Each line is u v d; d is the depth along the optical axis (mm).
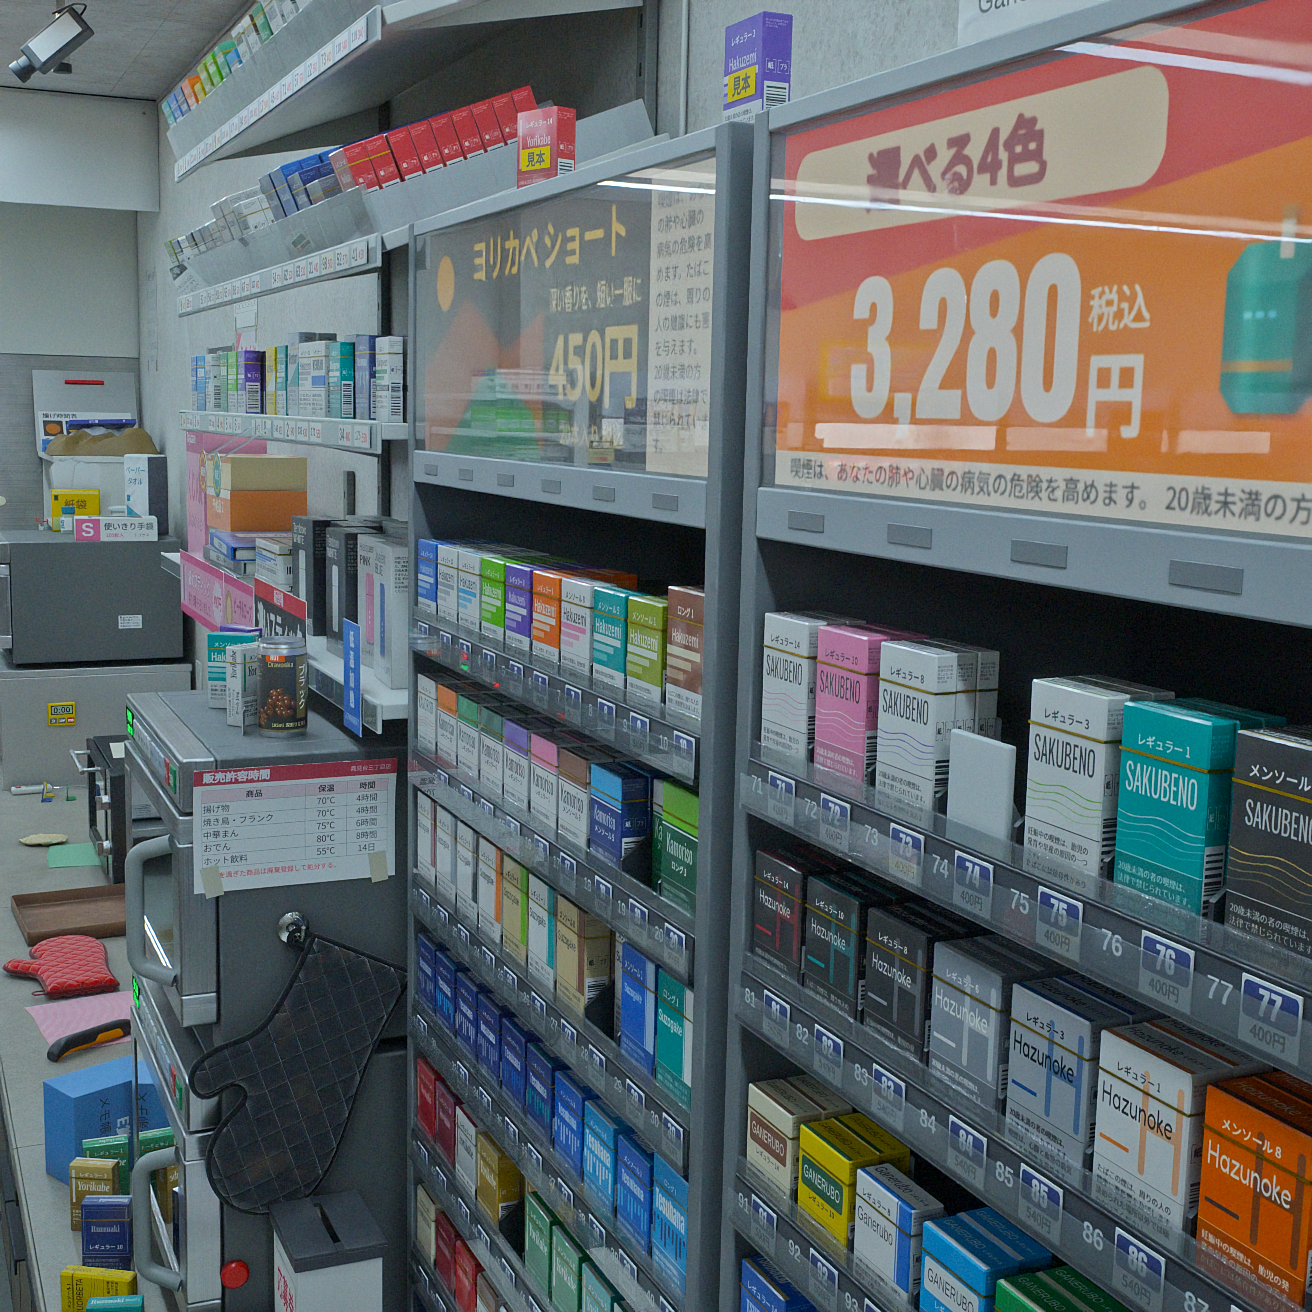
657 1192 1170
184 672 4634
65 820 4180
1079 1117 744
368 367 1728
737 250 1016
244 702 1871
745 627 1008
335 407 1876
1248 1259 653
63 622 4504
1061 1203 748
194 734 1834
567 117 1471
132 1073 2131
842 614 1025
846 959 923
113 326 5405
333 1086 1768
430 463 1577
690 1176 1110
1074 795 738
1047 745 754
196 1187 1764
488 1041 1499
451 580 1545
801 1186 980
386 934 1812
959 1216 870
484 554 1485
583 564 1406
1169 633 1088
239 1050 1724
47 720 4503
